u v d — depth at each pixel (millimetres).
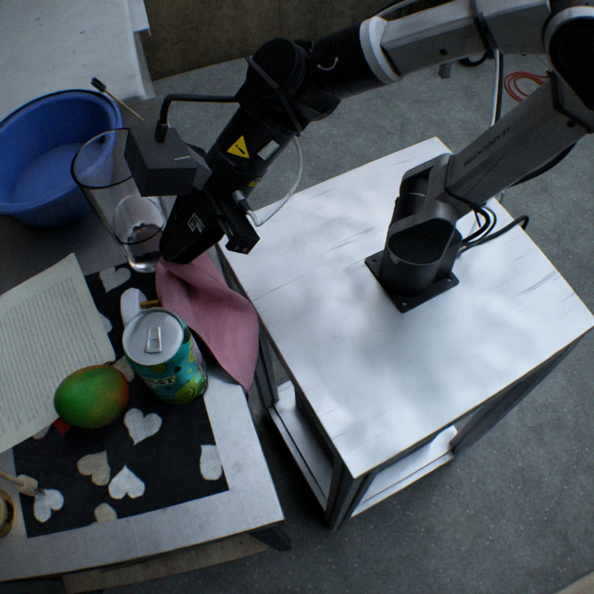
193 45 2076
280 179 1838
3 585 744
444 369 606
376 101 2031
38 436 551
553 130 381
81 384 492
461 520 1259
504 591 1152
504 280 662
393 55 378
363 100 2036
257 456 538
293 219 721
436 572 1195
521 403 1406
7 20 1052
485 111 1995
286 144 476
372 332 634
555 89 368
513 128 415
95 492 519
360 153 1887
